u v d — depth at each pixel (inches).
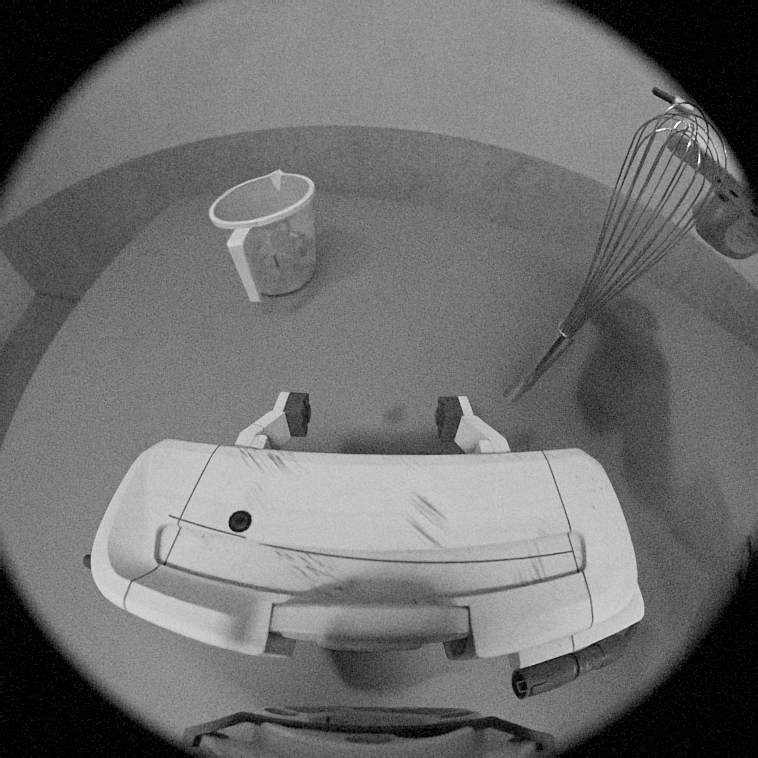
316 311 14.15
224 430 11.09
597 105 11.03
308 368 12.57
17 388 44.32
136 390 11.87
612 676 5.35
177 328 13.73
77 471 9.52
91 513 8.66
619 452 10.57
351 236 17.29
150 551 2.58
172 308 14.48
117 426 10.88
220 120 18.34
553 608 2.25
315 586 2.70
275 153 21.46
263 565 2.83
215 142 20.48
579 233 20.82
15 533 6.82
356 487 3.71
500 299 14.81
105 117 15.52
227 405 11.64
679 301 16.39
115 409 11.31
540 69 10.62
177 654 6.32
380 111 16.90
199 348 13.08
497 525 3.23
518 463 4.02
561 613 2.18
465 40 10.47
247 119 18.36
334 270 15.65
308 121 18.40
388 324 13.78
